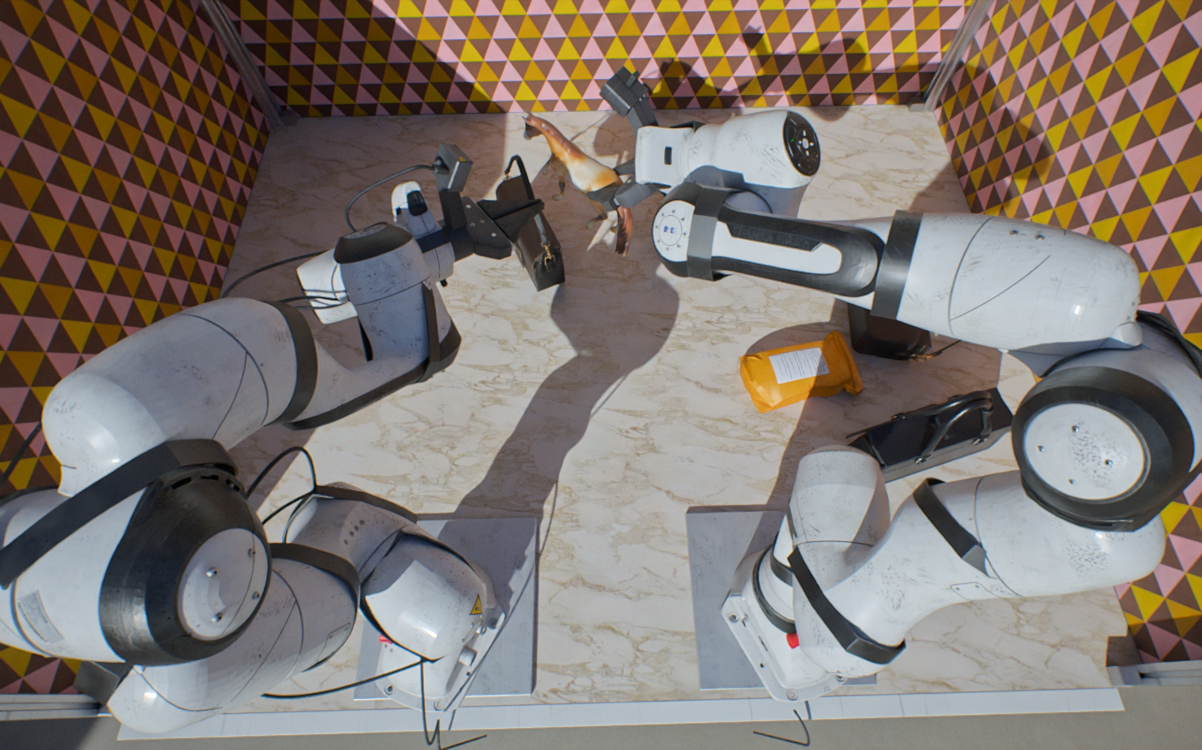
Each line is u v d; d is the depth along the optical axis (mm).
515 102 1543
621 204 846
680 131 757
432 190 1455
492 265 1355
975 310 521
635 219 1412
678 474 1138
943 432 978
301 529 678
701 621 1015
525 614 1021
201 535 392
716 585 1040
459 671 969
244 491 458
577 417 1191
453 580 688
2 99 848
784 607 851
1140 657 995
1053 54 1150
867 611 644
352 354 1256
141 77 1110
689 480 1133
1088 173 1075
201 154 1273
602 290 1324
